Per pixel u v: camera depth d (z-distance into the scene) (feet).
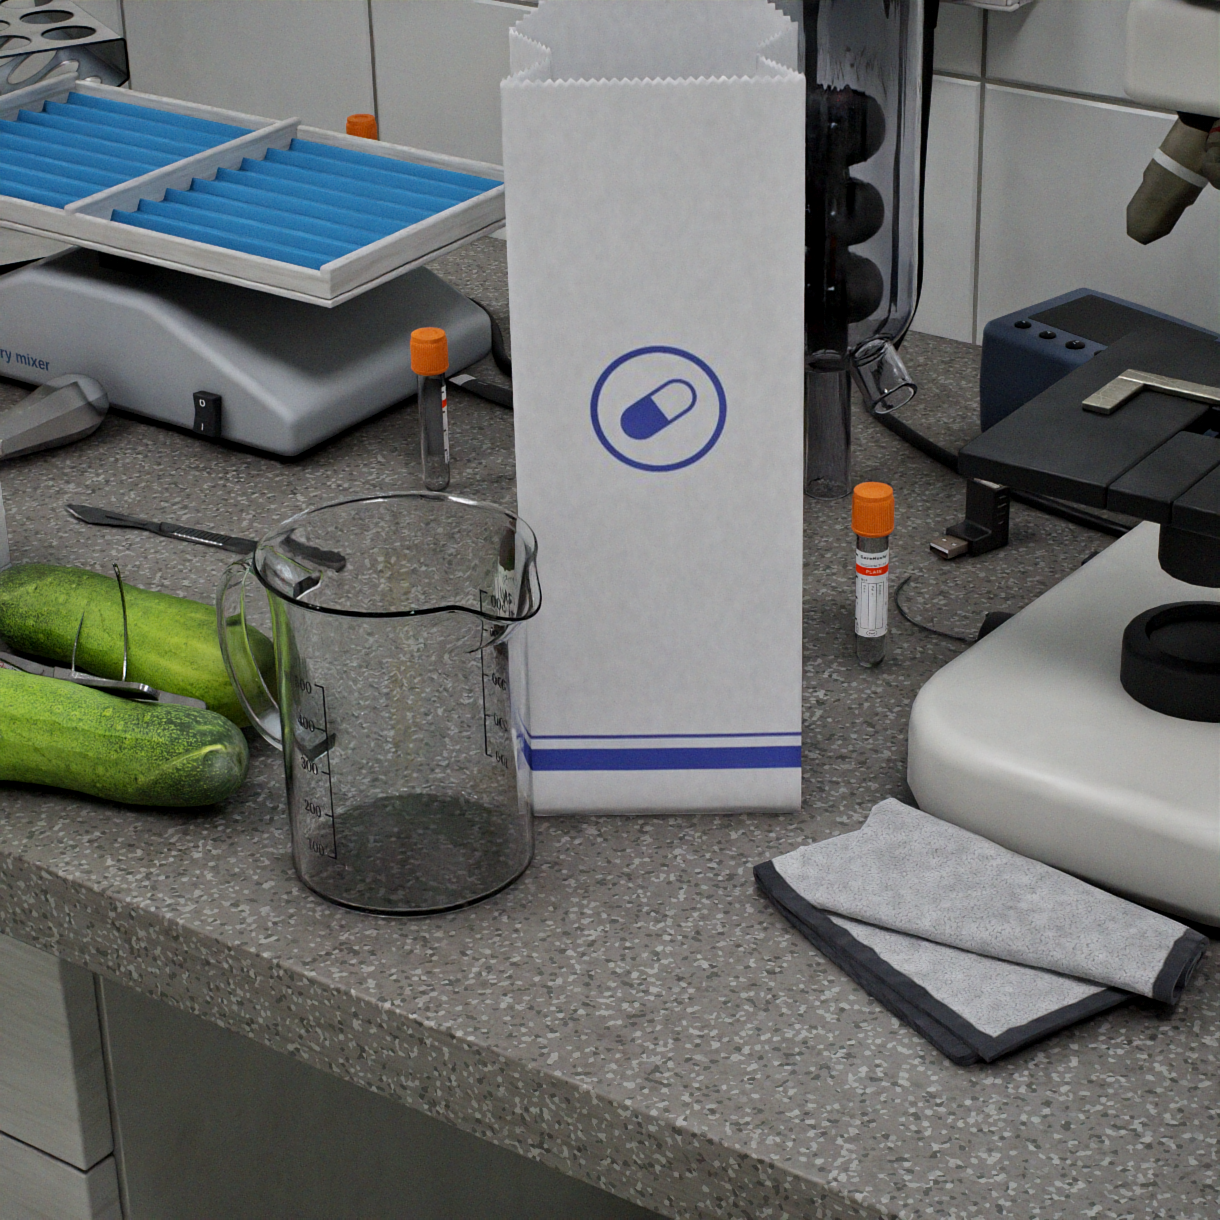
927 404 4.764
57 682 3.677
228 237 4.563
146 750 3.579
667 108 3.210
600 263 3.292
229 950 3.386
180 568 4.277
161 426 4.755
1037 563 4.226
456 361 4.852
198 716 3.592
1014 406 4.500
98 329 4.713
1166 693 3.464
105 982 3.910
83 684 3.702
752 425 3.379
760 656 3.515
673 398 3.365
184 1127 4.132
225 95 5.821
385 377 4.705
